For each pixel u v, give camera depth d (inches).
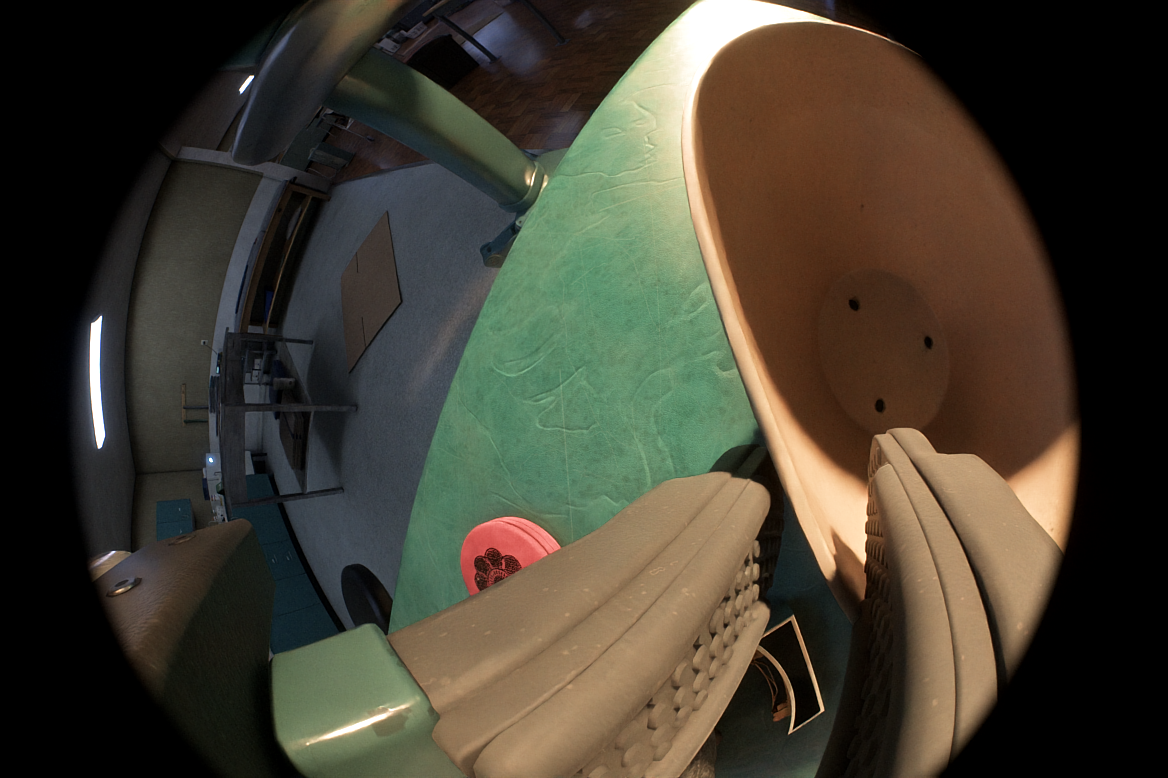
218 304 83.34
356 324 65.30
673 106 5.67
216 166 39.01
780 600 5.18
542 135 40.75
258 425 133.40
